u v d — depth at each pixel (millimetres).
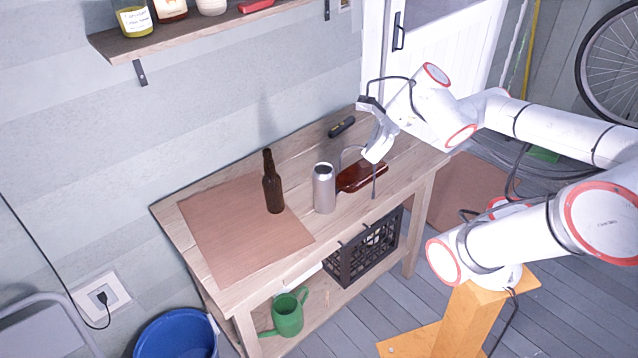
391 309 1767
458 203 2230
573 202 533
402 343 1635
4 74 879
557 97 2549
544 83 2574
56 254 1169
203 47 1146
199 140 1304
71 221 1156
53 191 1069
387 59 1676
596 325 1663
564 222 562
